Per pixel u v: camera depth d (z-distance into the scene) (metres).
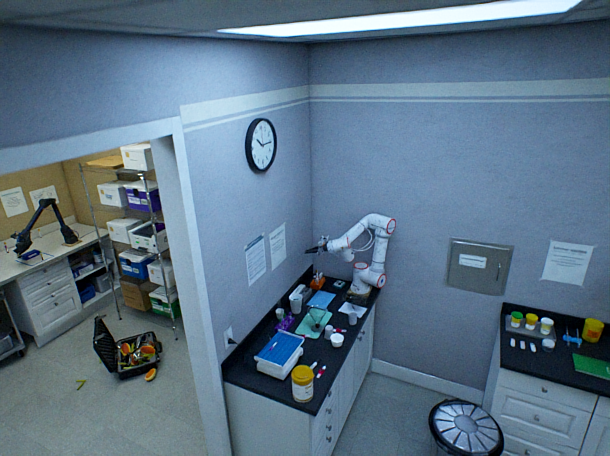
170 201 1.784
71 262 4.373
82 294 4.554
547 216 2.388
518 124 2.280
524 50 2.143
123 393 3.346
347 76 2.628
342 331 2.599
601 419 2.170
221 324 2.189
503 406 2.419
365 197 2.894
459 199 2.589
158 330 4.138
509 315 2.669
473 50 2.248
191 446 2.851
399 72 2.470
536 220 2.424
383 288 3.113
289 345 2.327
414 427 2.923
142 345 3.663
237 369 2.314
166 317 4.086
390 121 2.608
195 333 2.073
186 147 1.732
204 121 1.816
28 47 1.104
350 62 2.585
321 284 3.125
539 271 2.526
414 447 2.773
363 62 2.547
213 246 2.018
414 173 2.662
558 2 1.118
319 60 2.674
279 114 2.445
